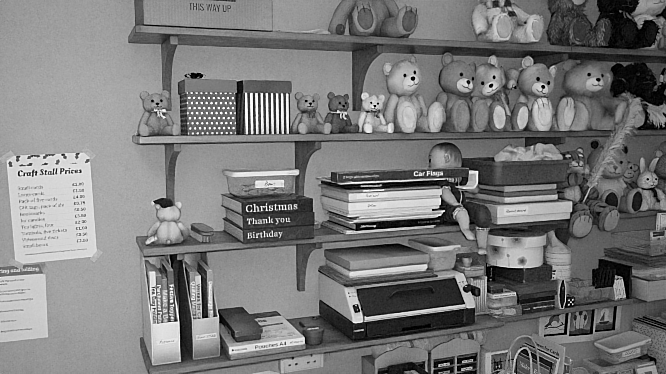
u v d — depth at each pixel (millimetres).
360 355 2191
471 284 2080
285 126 1822
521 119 2024
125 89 1833
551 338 2466
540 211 2101
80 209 1814
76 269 1827
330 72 2060
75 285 1829
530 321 2451
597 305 2279
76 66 1780
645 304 2669
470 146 2282
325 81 2057
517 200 2089
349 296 1875
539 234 2186
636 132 2276
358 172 1853
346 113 1921
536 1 2333
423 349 2139
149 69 1853
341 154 2100
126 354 1899
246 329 1757
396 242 2204
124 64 1826
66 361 1838
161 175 1892
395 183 1955
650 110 2249
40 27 1738
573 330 2517
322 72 2050
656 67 2576
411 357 2124
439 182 2074
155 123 1694
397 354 2103
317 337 1829
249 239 1742
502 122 2003
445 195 2047
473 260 2139
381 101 1942
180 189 1916
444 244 2097
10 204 1746
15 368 1790
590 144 2343
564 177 2130
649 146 2600
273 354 1755
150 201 1886
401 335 1905
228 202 1878
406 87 1949
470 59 2250
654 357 2551
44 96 1757
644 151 2592
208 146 1936
